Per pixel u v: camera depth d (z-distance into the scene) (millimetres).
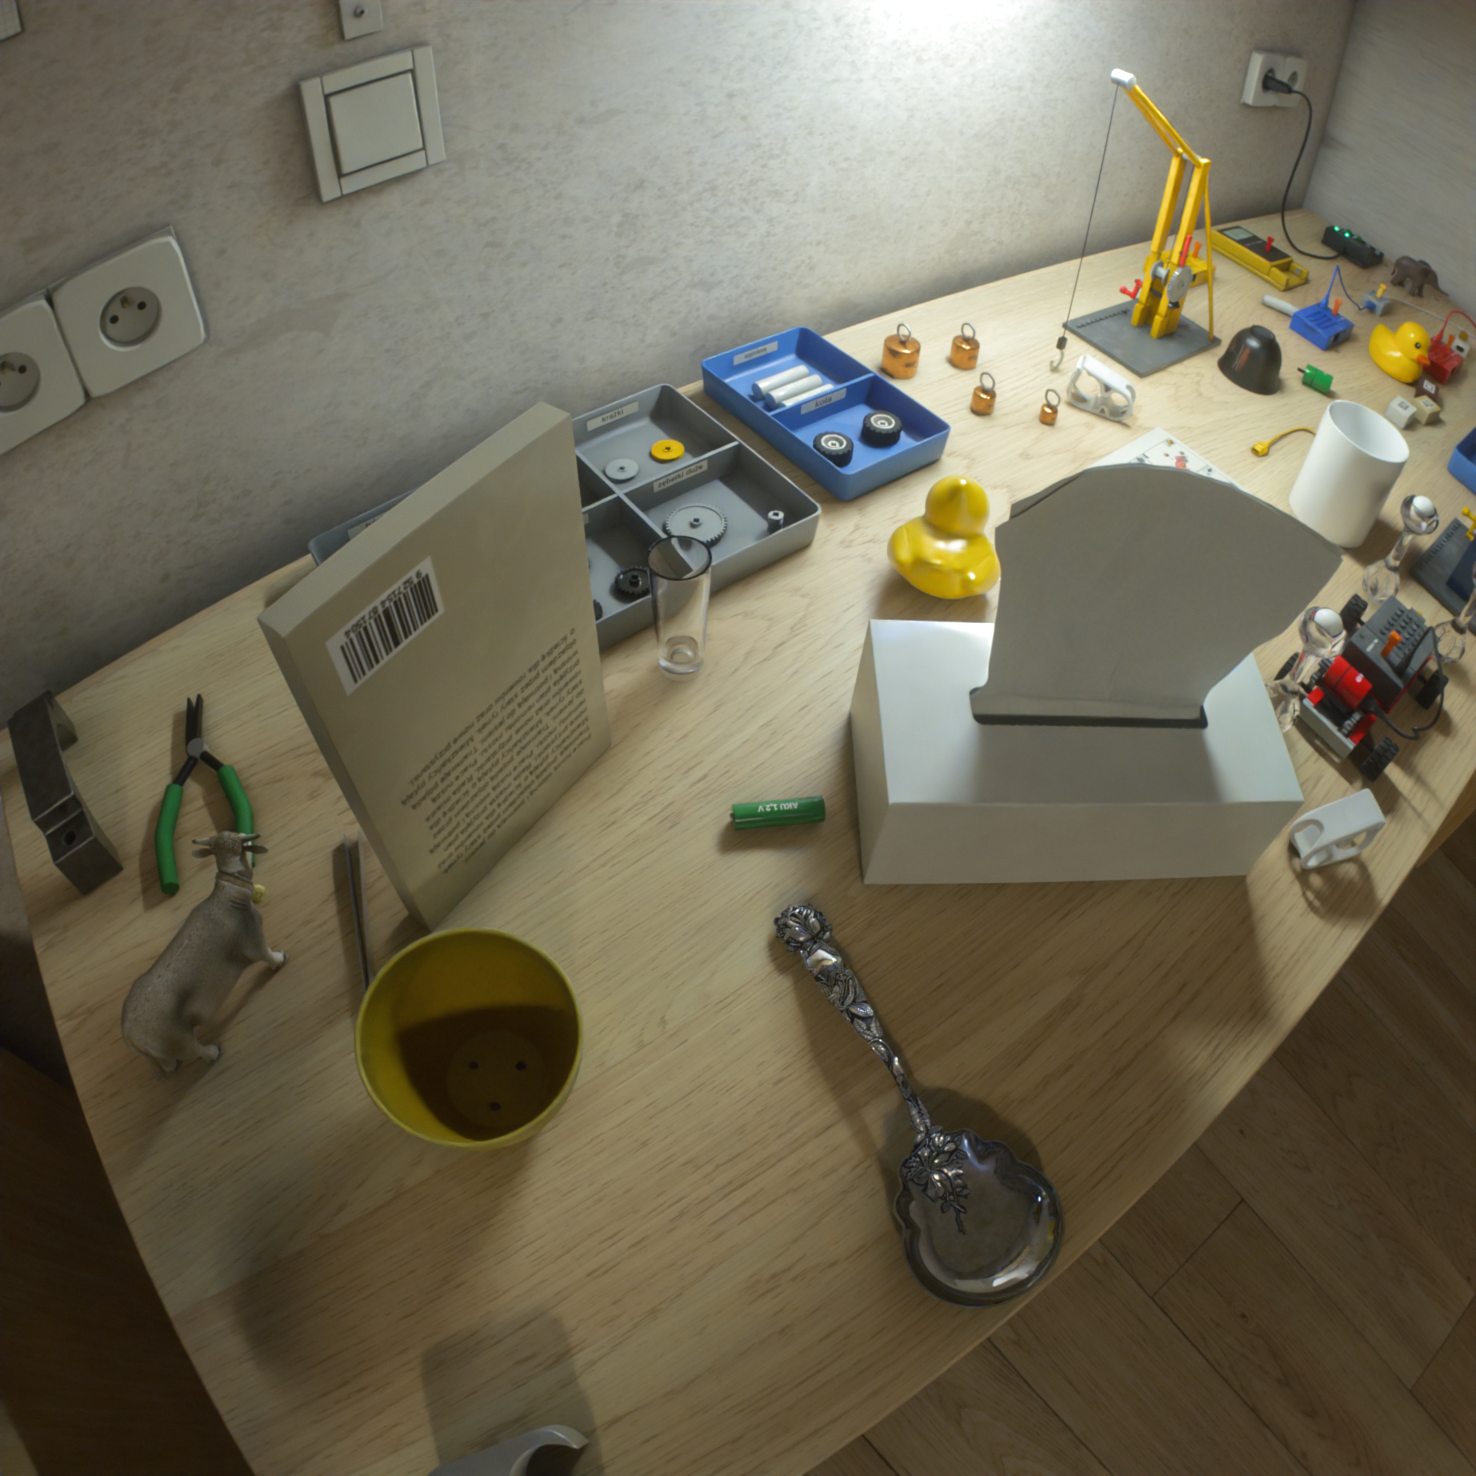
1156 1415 918
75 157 382
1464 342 942
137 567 599
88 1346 553
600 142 594
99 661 625
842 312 860
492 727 457
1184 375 833
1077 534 403
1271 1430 880
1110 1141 434
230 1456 633
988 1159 424
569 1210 418
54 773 487
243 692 594
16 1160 637
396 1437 346
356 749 379
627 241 671
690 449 727
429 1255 401
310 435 626
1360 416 670
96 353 465
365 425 650
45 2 302
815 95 658
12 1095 700
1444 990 1236
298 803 546
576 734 530
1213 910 509
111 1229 738
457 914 507
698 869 526
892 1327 385
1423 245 1084
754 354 778
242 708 586
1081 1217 412
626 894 516
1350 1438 849
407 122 491
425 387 659
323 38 426
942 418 765
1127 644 458
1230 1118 1150
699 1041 470
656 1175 429
